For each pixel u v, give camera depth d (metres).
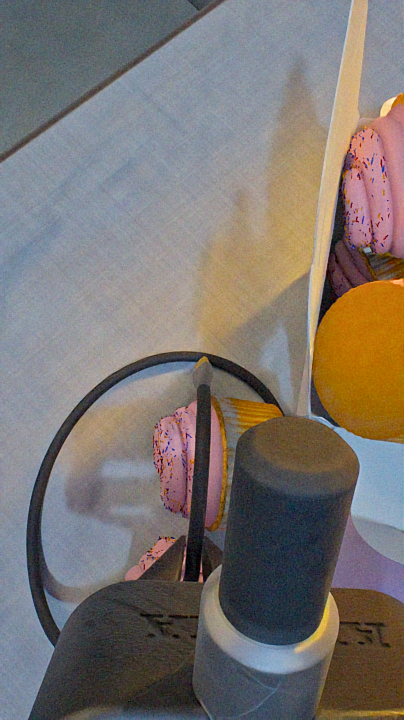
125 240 0.329
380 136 0.215
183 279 0.325
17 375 0.305
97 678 0.052
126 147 0.344
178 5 1.303
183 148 0.346
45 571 0.281
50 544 0.285
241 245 0.333
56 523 0.287
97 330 0.314
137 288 0.322
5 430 0.297
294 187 0.345
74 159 0.339
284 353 0.318
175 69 0.360
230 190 0.341
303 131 0.355
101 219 0.331
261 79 0.363
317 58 0.369
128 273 0.324
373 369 0.198
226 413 0.252
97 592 0.070
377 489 0.219
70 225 0.329
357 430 0.202
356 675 0.054
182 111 0.353
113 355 0.311
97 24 1.276
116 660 0.054
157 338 0.315
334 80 0.366
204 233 0.333
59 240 0.326
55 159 0.339
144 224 0.332
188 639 0.058
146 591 0.068
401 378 0.189
